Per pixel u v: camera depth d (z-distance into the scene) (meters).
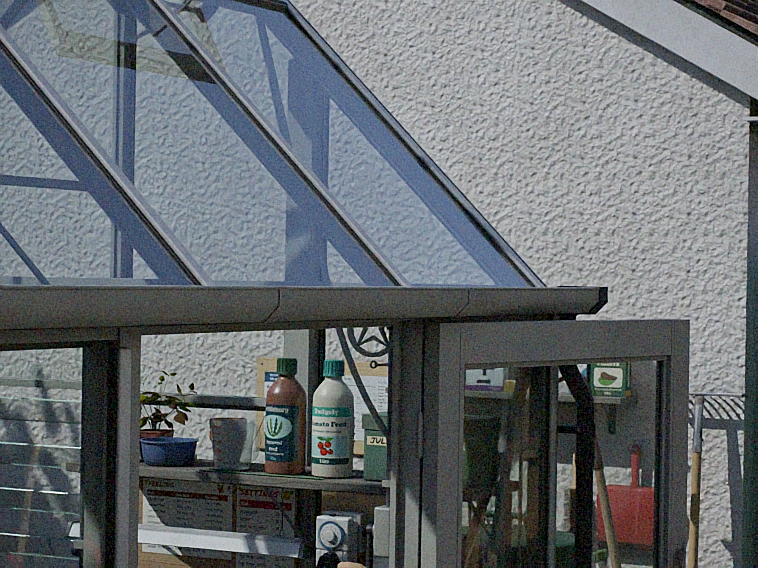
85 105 6.761
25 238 6.878
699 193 5.747
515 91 6.018
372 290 3.052
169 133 6.602
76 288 2.349
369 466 3.948
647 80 5.822
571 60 5.934
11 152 6.907
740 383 5.688
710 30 5.663
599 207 5.891
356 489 3.910
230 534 4.067
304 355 4.235
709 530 5.730
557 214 5.953
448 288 3.298
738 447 5.690
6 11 4.618
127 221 2.909
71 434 6.783
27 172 6.875
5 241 6.918
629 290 5.846
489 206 6.057
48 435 6.829
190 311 2.593
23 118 6.883
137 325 2.643
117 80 4.473
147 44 6.644
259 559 4.267
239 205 6.474
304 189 3.527
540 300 3.672
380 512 3.468
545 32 5.973
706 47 5.668
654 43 5.813
